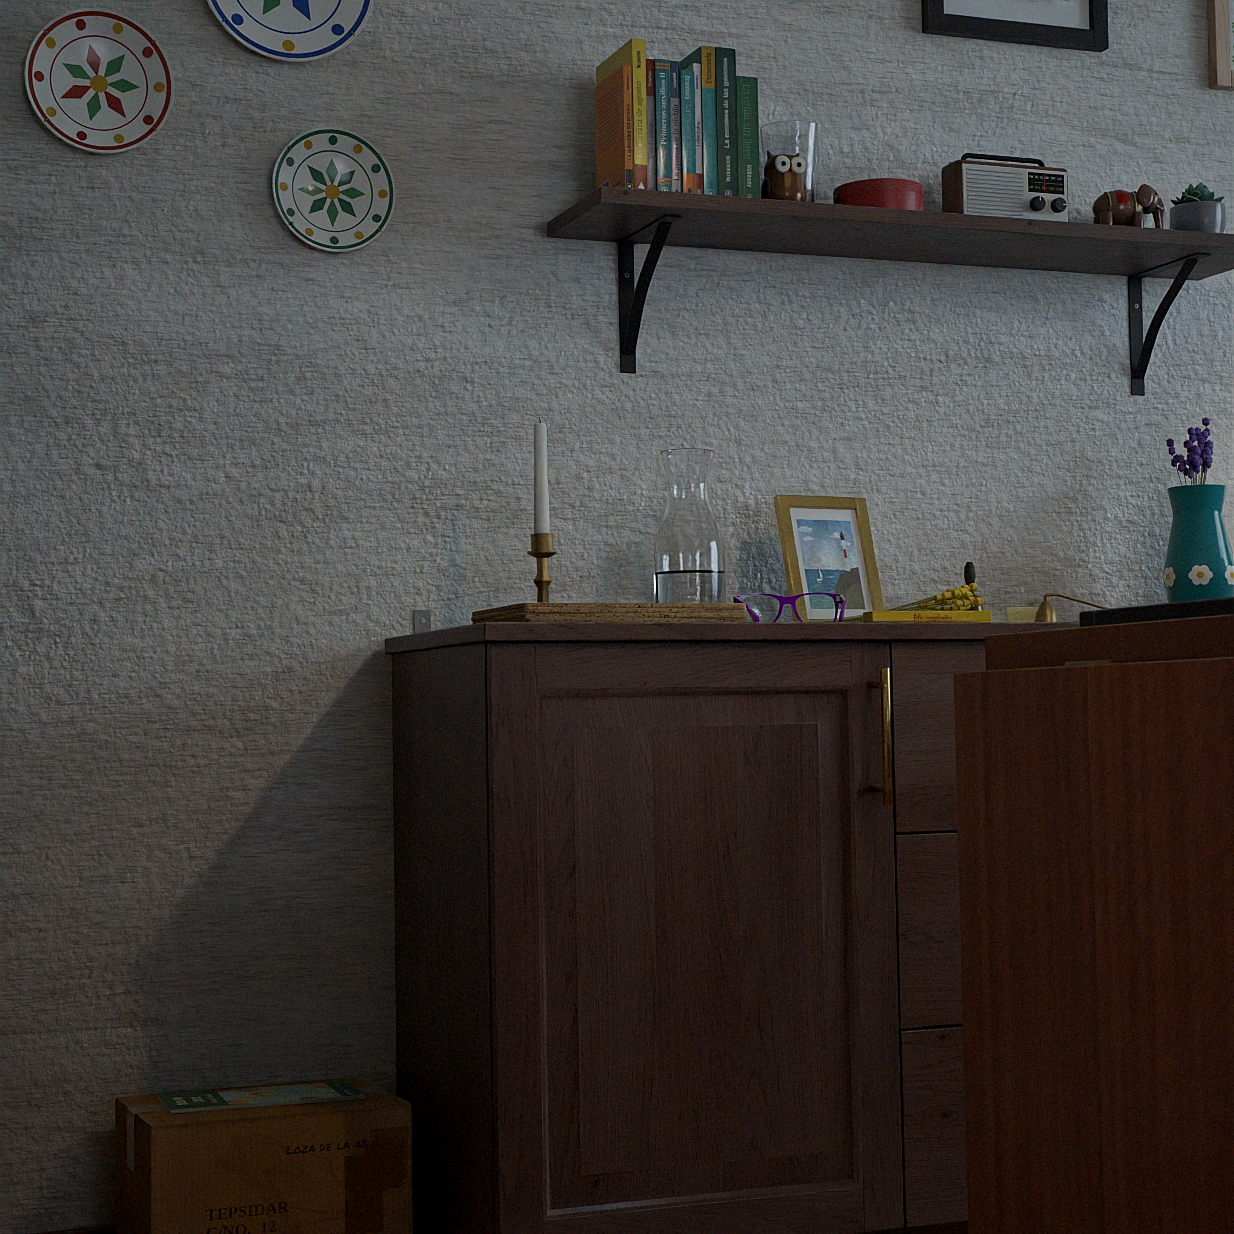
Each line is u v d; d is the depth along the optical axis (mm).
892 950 2711
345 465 2965
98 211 2864
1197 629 1258
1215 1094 1202
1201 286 3485
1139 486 3423
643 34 3158
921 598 3273
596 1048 2565
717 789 2639
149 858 2843
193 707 2874
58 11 2859
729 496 3169
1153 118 3469
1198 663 1216
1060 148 3403
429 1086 2774
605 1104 2566
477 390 3038
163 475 2876
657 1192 2590
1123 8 3459
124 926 2827
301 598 2933
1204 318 3484
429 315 3019
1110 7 3450
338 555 2955
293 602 2929
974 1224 1443
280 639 2920
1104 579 3391
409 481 2996
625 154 2941
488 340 3048
